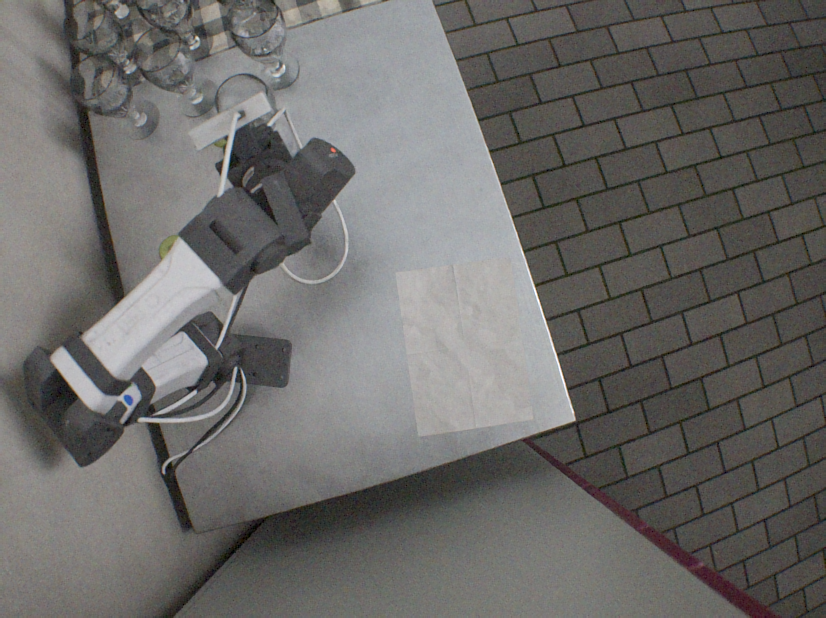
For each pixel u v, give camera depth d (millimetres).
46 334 759
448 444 970
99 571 697
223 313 980
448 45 1005
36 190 820
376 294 982
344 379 975
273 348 967
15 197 755
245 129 676
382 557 829
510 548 709
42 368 537
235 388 974
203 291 584
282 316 980
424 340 978
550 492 893
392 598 659
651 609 444
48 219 841
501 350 977
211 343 820
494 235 987
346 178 651
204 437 958
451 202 990
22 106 818
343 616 642
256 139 709
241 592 829
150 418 715
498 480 1080
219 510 963
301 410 972
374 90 1001
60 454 707
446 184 992
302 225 631
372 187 991
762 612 379
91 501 742
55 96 943
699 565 502
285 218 630
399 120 998
